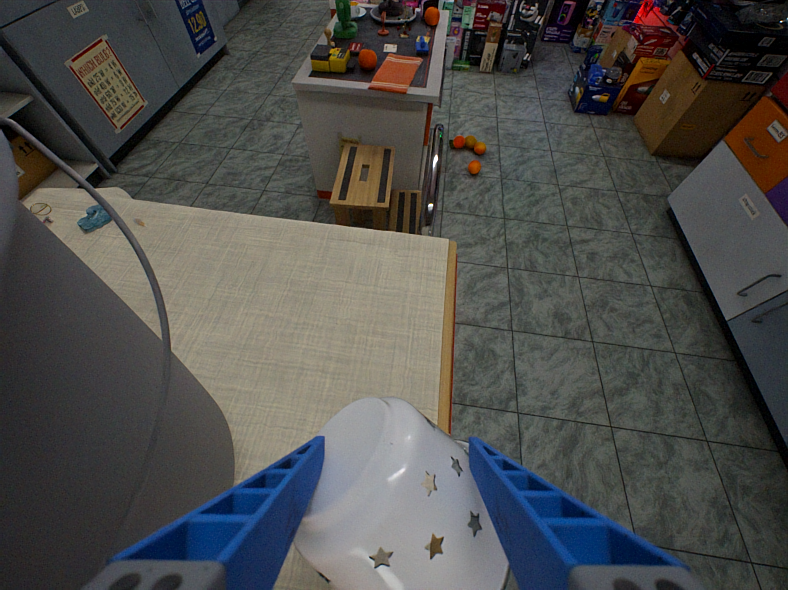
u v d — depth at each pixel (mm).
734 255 1325
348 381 322
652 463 1107
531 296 1468
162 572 60
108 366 126
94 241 411
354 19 1602
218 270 392
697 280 1543
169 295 371
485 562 129
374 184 1201
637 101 2283
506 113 2322
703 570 954
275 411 305
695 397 1235
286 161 1955
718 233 1408
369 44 1450
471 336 1350
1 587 84
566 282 1516
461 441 193
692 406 1216
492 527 137
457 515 130
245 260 401
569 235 1681
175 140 2041
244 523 78
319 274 392
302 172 1903
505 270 1545
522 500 88
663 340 1364
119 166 1889
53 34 1454
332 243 416
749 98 1757
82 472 107
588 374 1274
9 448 84
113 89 1755
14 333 89
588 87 2209
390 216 1417
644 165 2028
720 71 1690
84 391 111
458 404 1197
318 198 1785
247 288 379
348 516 119
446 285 390
